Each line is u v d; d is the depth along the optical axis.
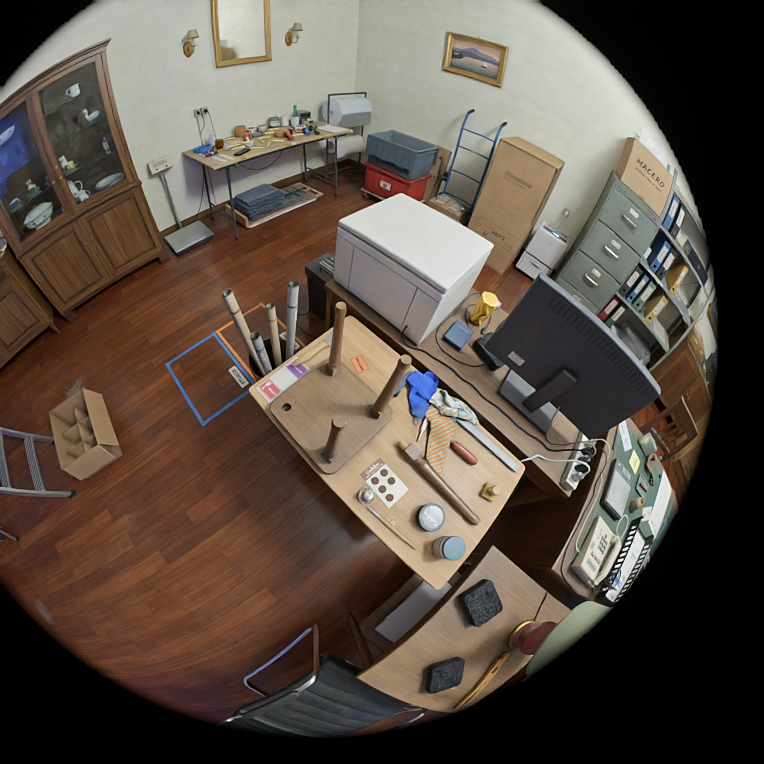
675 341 1.147
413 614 0.768
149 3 0.817
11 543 0.795
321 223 2.632
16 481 1.101
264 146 2.034
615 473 0.551
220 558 1.081
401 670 0.384
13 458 1.191
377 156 2.440
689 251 0.699
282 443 1.439
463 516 0.623
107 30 0.811
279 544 1.140
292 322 0.946
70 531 1.022
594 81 0.800
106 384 1.603
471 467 0.702
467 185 2.536
